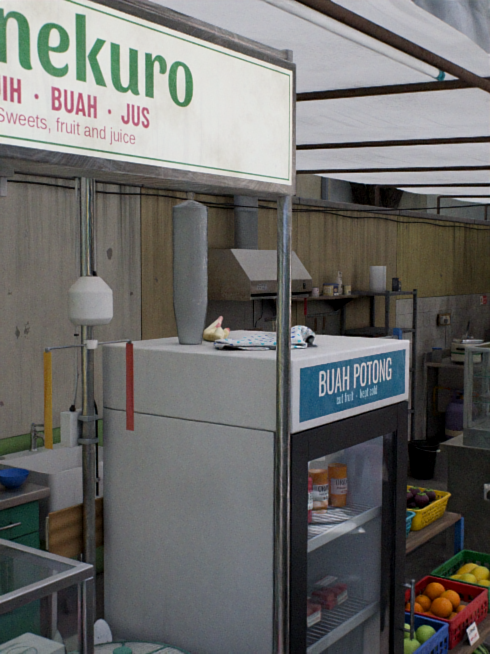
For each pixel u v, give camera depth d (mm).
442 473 7498
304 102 3495
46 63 1217
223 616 2054
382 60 2613
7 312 4418
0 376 4399
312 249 6874
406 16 2079
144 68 1383
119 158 1345
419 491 3507
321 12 1888
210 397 2039
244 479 1994
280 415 1834
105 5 1307
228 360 2002
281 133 1718
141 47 1375
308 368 1955
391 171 6166
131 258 5157
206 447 2055
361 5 2010
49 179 4607
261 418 1956
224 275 5495
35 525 3835
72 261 4769
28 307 4529
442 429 8902
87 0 1275
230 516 2025
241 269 5414
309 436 1974
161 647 1911
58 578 1386
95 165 1304
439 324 8984
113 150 1334
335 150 5119
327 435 2042
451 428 8487
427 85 2973
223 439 2024
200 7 2098
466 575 3248
